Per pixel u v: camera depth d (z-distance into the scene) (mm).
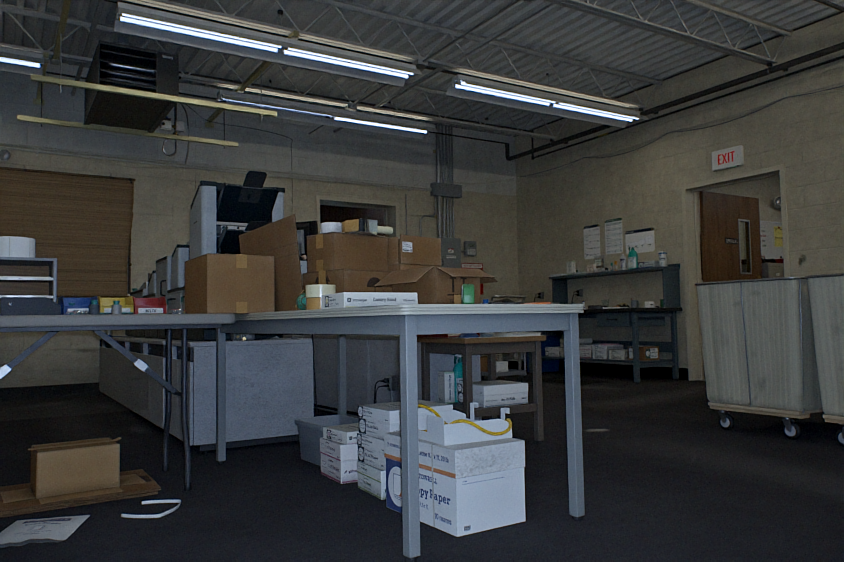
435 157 9416
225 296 2982
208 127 7820
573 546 2089
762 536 2163
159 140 7536
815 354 3845
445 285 2594
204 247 3938
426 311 2021
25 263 2966
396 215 9027
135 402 5107
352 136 8770
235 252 4061
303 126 8427
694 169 7524
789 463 3223
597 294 8715
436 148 9371
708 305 4205
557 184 9372
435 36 6546
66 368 6944
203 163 7769
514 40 6685
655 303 7942
